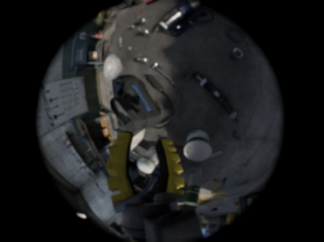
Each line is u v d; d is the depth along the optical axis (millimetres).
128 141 81
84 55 810
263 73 339
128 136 86
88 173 1675
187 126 297
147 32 185
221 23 80
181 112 286
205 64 183
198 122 271
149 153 374
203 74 200
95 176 1907
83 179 1474
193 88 234
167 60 228
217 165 296
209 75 193
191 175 307
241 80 146
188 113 276
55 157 743
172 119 315
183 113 284
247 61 106
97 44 1056
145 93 249
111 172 52
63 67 672
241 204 826
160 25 146
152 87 297
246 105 163
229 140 233
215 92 184
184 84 242
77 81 1161
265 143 561
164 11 121
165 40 194
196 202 181
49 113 638
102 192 1466
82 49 696
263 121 538
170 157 84
